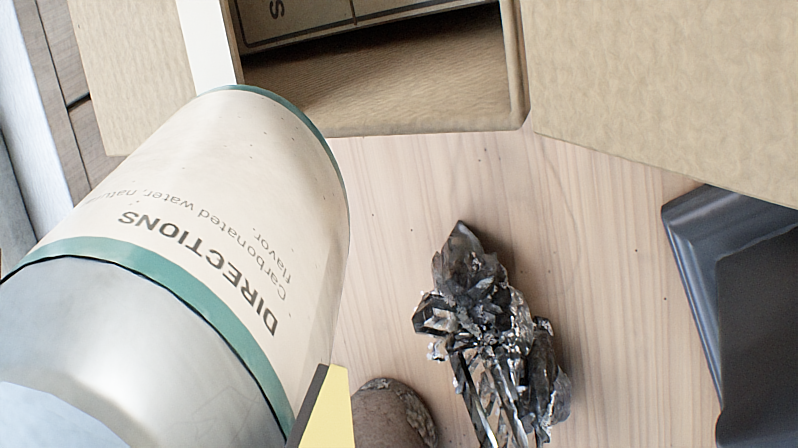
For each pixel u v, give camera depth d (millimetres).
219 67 209
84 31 251
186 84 223
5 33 361
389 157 341
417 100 190
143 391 75
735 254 219
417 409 374
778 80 88
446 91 189
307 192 137
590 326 297
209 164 119
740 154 98
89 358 76
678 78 107
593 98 130
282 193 126
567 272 296
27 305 82
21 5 350
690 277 237
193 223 100
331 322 129
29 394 71
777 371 162
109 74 250
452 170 319
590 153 269
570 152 275
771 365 165
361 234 372
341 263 150
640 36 113
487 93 177
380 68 236
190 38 213
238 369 84
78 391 72
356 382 419
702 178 108
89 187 387
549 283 304
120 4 231
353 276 387
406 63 231
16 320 81
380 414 359
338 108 208
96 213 99
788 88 87
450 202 326
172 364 79
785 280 187
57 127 369
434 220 336
